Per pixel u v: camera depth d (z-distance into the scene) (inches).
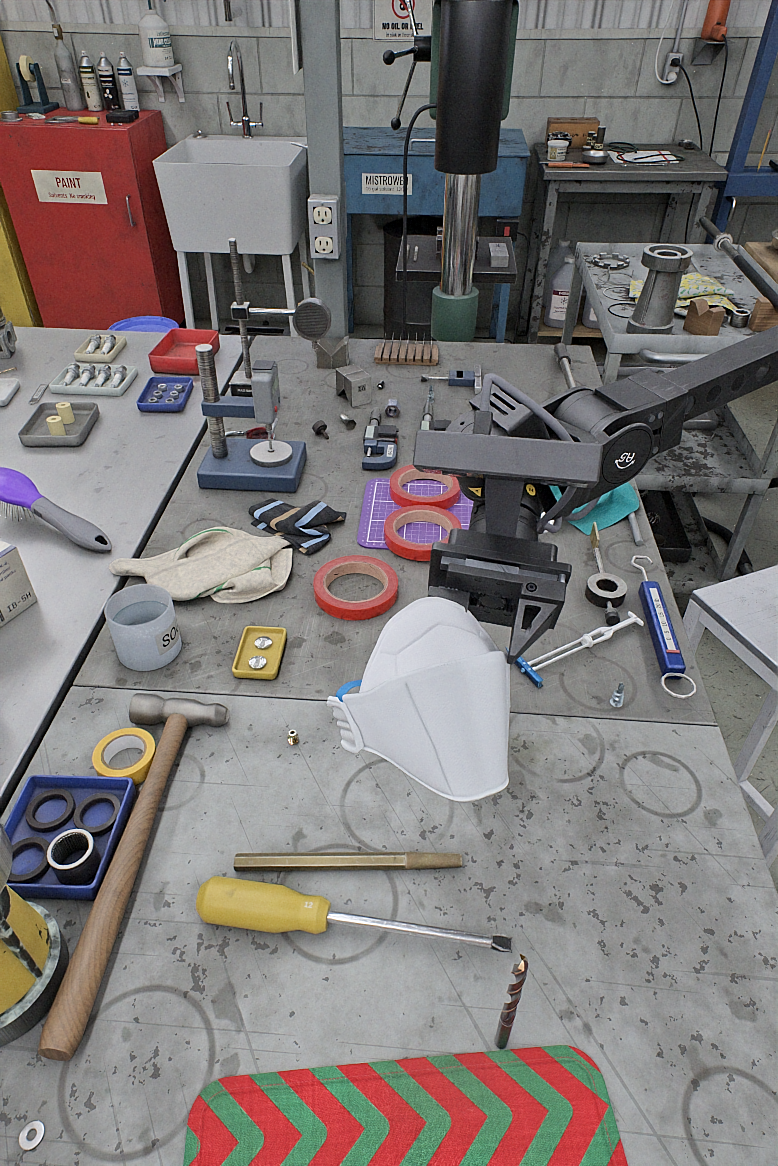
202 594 37.08
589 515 42.61
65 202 129.78
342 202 56.78
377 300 154.49
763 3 120.94
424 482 45.20
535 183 138.73
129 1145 20.32
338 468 46.65
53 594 37.43
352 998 23.04
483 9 49.42
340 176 55.14
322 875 26.05
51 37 130.96
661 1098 21.14
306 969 23.68
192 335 60.46
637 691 32.55
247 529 41.68
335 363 57.54
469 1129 20.44
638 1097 21.15
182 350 60.09
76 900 25.41
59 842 25.76
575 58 126.72
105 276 137.22
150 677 33.15
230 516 42.64
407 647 20.64
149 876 26.04
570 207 140.80
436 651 20.79
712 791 28.70
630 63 126.61
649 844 26.99
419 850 26.77
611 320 70.50
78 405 51.57
